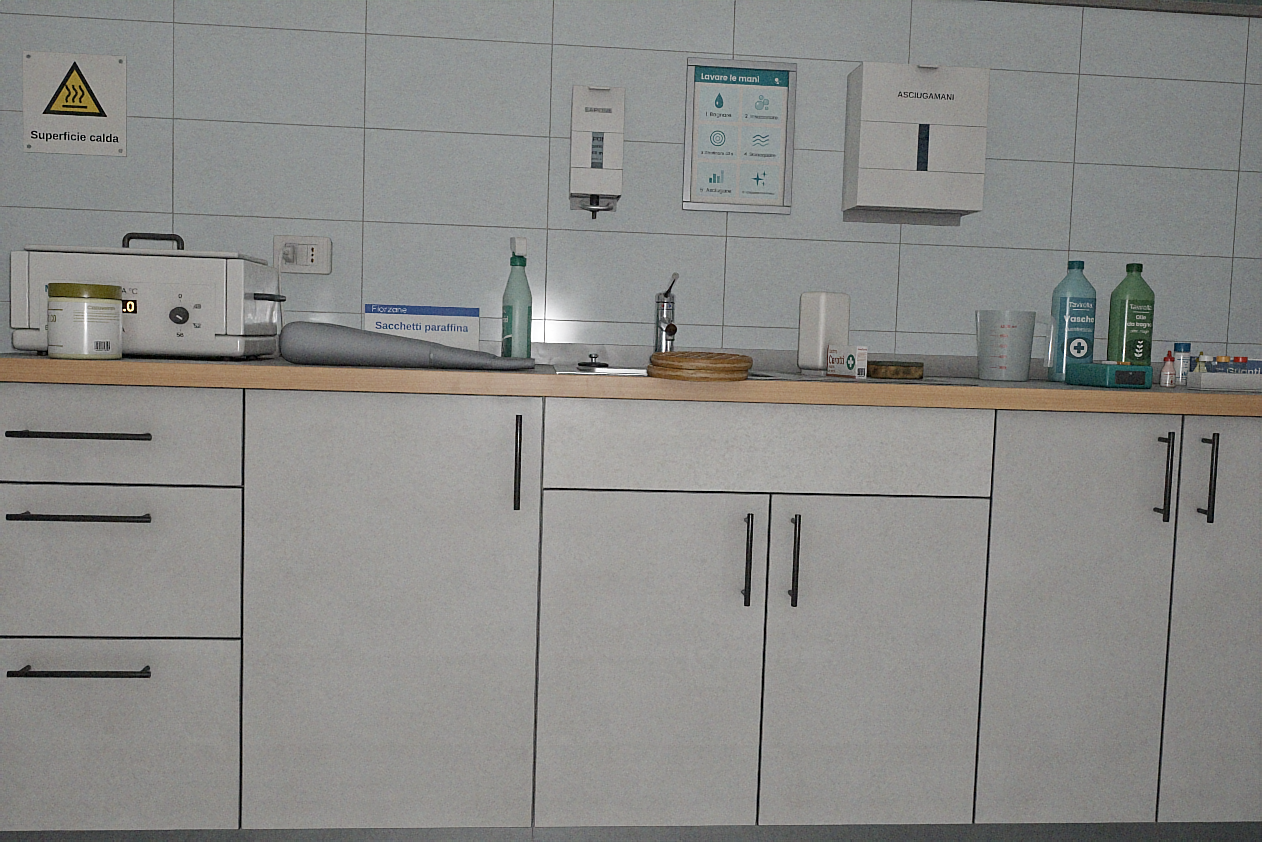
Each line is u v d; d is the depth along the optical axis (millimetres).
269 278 2171
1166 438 1977
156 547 1858
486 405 1890
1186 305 2595
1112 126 2548
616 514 1923
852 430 1950
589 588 1928
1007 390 1949
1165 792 2052
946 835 2083
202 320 1983
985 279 2547
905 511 1969
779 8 2461
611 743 1951
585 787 1953
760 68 2456
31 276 1952
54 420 1828
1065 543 2000
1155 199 2570
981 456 1974
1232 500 2023
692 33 2448
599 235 2462
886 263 2524
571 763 1947
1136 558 2014
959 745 2009
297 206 2399
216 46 2361
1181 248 2584
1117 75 2541
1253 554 2034
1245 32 2561
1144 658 2029
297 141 2390
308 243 2363
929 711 2000
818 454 1948
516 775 1940
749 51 2462
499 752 1935
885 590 1976
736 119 2464
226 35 2361
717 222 2483
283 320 2240
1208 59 2557
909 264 2529
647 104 2451
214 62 2363
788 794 1987
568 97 2434
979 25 2504
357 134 2400
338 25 2380
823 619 1970
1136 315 2434
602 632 1936
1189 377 2184
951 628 1992
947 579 1985
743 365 1869
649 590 1938
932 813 2014
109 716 1870
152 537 1856
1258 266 2604
